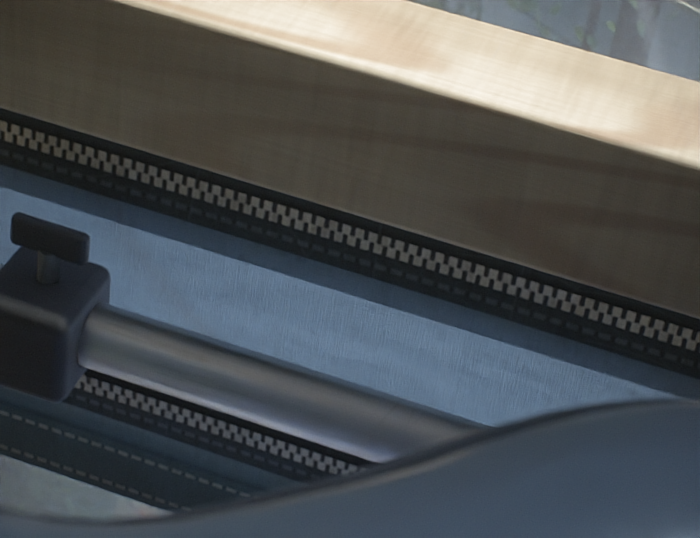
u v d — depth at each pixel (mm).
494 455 93
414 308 661
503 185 495
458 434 637
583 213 491
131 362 657
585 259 498
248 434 714
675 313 627
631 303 630
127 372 660
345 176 509
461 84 490
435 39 507
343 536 86
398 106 492
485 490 90
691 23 6014
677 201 481
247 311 684
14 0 513
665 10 6019
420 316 662
